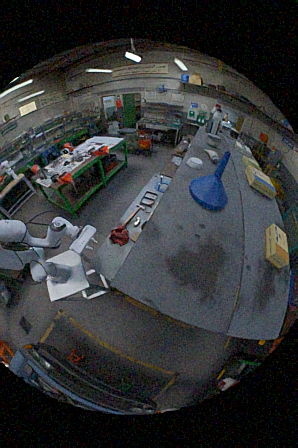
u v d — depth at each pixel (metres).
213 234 0.237
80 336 1.249
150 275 0.201
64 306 1.484
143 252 0.225
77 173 1.863
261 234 0.226
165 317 1.394
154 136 4.288
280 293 0.132
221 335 1.106
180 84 2.223
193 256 0.214
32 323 1.255
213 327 0.140
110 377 0.883
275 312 0.111
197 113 2.894
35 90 2.197
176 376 0.836
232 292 0.168
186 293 0.180
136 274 0.203
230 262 0.200
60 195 1.768
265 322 0.110
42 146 3.068
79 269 0.935
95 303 1.532
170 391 0.650
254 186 0.318
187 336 1.204
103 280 1.591
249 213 0.265
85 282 0.878
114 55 1.591
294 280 0.603
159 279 0.197
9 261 0.437
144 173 3.086
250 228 0.238
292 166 1.050
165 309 0.169
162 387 0.731
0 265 0.395
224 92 1.535
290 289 0.599
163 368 0.955
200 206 0.280
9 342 0.882
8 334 0.988
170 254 0.220
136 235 1.094
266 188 0.285
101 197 2.650
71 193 2.477
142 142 3.275
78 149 2.423
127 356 1.101
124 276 0.202
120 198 2.603
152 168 3.218
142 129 3.177
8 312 1.261
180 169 0.370
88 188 2.523
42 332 1.201
